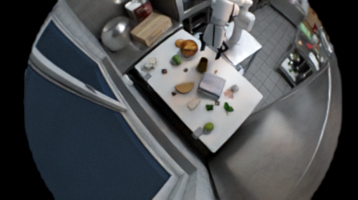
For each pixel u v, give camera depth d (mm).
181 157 771
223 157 893
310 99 303
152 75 1100
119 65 1179
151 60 1065
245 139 806
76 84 397
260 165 372
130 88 1024
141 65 1141
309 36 1015
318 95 243
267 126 616
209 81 960
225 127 929
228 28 1228
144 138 807
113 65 1081
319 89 246
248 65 1552
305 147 196
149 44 1164
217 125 940
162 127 937
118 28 1040
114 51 1243
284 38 1988
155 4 1252
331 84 143
